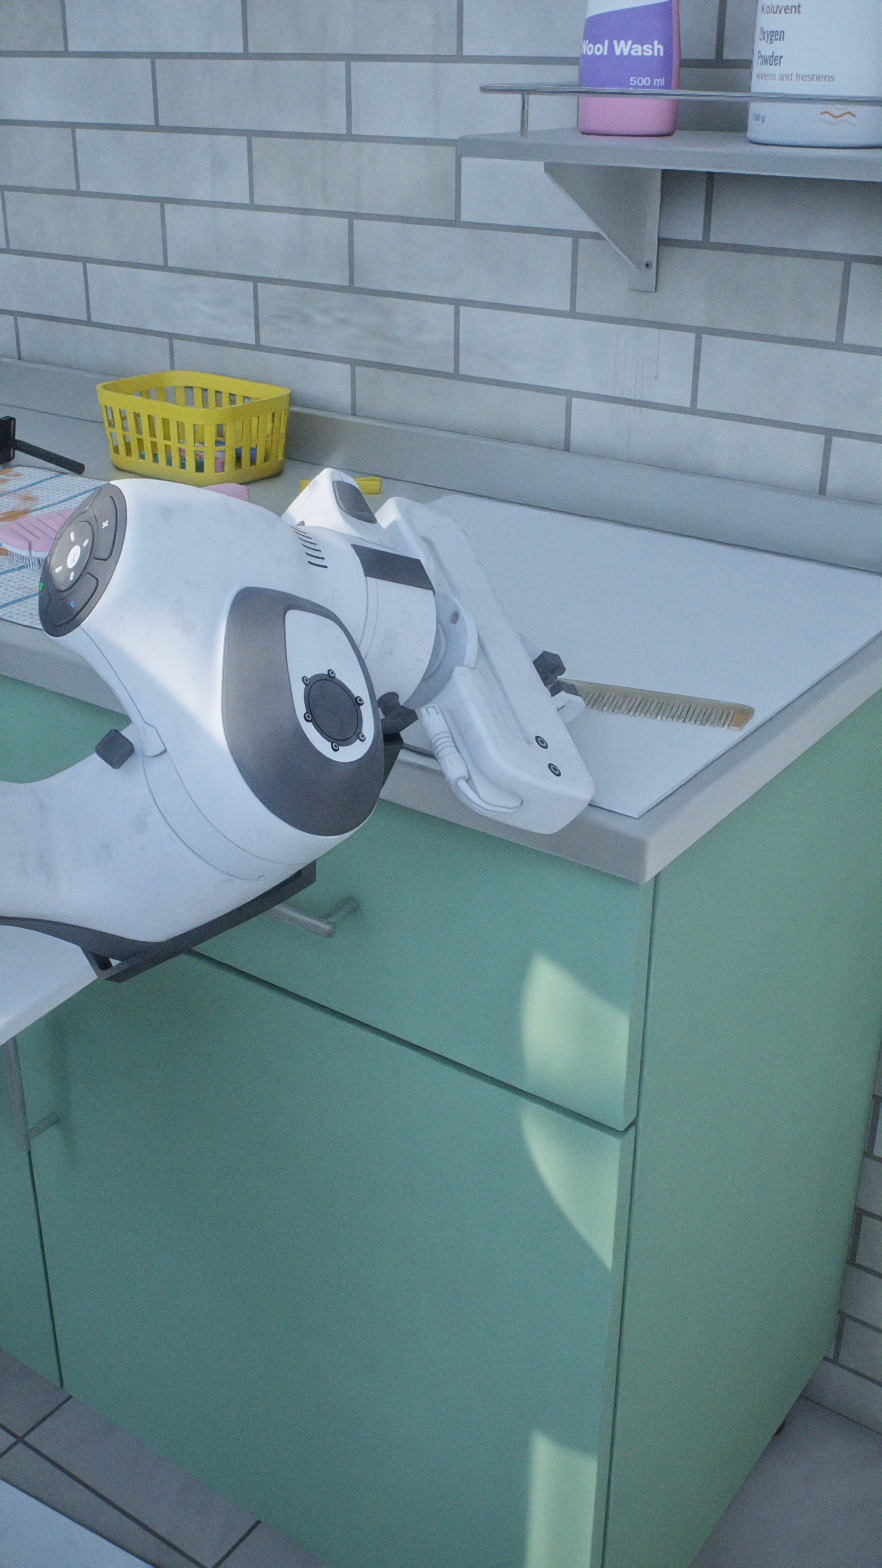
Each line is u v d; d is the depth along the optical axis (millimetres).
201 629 637
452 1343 1071
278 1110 1092
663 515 1278
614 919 854
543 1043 919
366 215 1363
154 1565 1377
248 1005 1070
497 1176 984
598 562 1196
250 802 621
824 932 1128
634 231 1198
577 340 1285
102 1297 1332
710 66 1141
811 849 1054
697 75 1149
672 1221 1016
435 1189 1023
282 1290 1169
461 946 930
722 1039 1005
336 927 989
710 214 1181
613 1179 925
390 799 891
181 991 1110
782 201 1145
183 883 661
